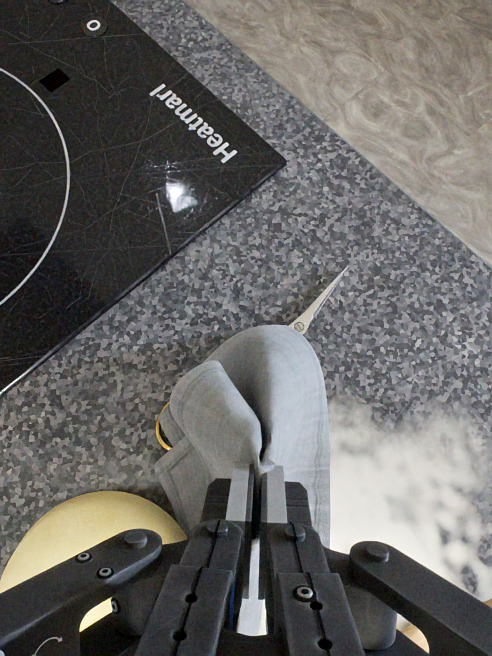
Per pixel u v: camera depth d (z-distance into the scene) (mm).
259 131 353
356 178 345
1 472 285
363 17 1561
